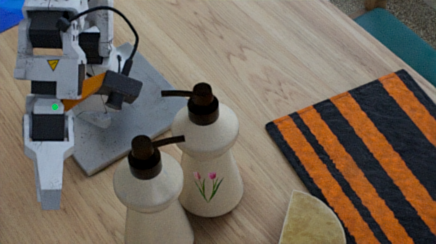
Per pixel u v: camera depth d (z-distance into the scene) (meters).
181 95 0.736
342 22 1.042
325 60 0.996
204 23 1.049
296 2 1.071
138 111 0.937
